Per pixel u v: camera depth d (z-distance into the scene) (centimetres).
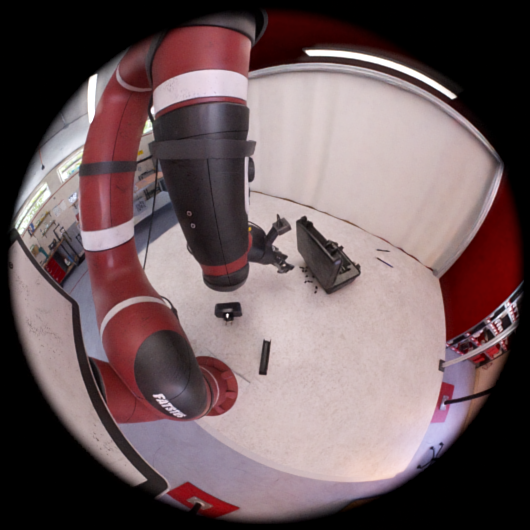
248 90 52.8
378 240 79.7
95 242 11.0
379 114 32.4
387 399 25.6
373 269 64.2
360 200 76.8
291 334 46.5
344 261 61.6
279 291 57.6
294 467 14.1
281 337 46.0
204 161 8.8
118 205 12.5
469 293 33.5
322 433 22.9
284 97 50.4
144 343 10.4
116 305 11.4
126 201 13.9
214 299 55.0
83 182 6.4
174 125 5.8
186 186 10.0
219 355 41.5
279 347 43.7
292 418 27.9
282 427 25.9
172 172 9.0
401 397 23.9
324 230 83.4
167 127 5.8
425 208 48.8
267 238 43.0
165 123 5.5
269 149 85.3
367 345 41.3
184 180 9.6
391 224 71.4
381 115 32.1
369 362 37.0
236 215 14.7
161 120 5.3
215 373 32.8
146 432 40.8
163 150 7.1
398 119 27.3
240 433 24.2
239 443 21.5
